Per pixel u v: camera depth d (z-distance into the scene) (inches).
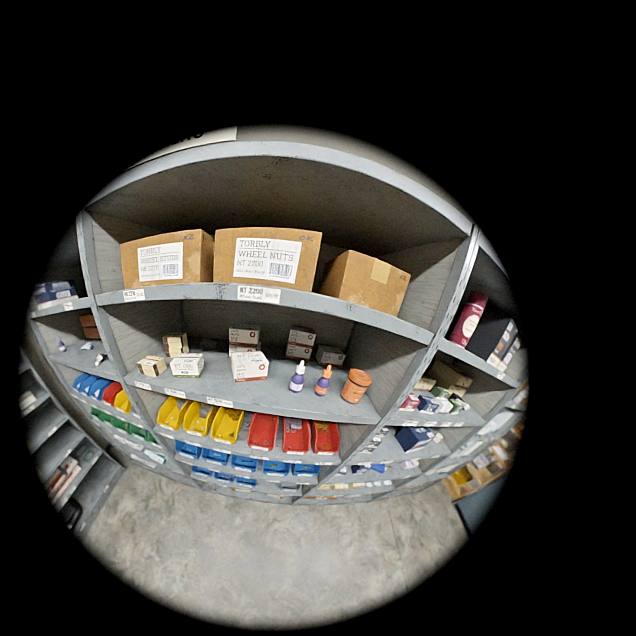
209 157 3.70
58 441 20.70
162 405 23.02
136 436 28.27
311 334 22.05
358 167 3.65
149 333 18.88
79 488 25.61
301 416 15.49
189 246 9.53
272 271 9.86
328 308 9.30
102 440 44.25
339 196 6.63
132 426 28.55
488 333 10.09
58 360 14.94
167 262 10.10
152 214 8.81
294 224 13.31
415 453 22.60
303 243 8.28
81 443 30.83
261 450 22.43
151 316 18.44
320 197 7.32
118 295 9.02
